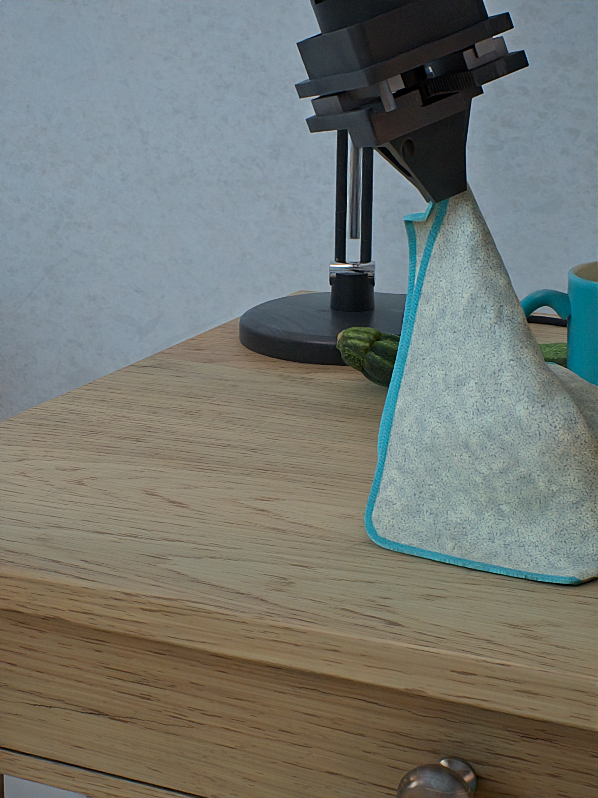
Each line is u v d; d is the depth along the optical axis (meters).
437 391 0.737
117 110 1.353
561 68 1.182
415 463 0.749
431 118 0.697
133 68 1.337
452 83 0.704
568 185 1.201
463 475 0.733
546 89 1.190
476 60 0.691
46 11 1.359
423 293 0.746
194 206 1.344
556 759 0.669
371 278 1.120
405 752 0.700
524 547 0.724
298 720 0.721
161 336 1.389
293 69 1.274
